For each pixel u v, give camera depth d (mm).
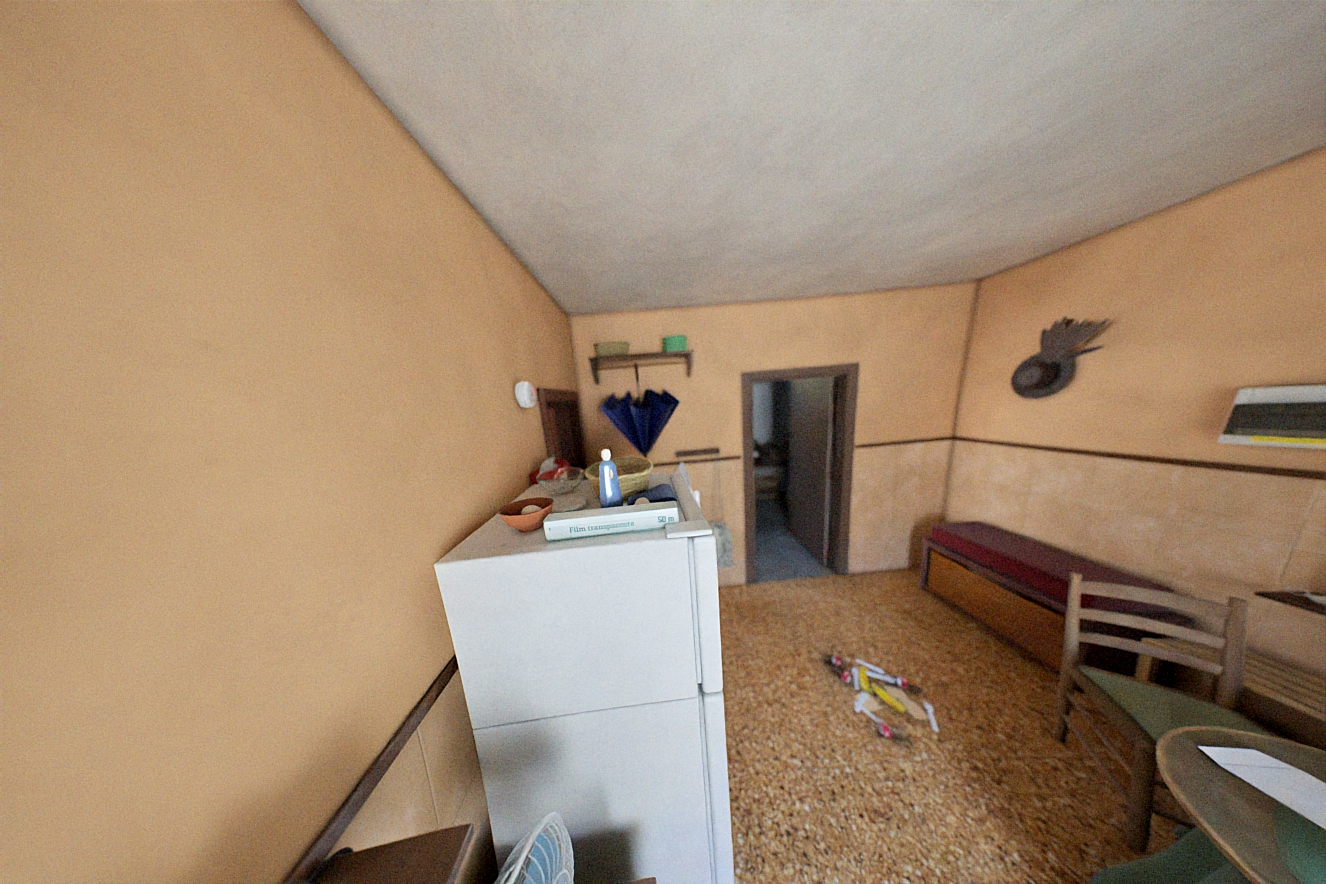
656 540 648
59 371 313
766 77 723
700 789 795
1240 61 959
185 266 388
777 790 1474
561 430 2398
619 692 721
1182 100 1039
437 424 755
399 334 669
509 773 748
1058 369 2083
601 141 839
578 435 2426
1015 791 1471
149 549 341
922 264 2001
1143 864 1112
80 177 343
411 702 622
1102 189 1440
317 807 471
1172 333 1736
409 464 657
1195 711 1352
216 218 421
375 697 551
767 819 1389
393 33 616
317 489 482
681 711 743
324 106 589
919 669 2005
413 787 623
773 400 5306
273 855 430
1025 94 886
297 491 457
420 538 669
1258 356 1569
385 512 590
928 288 2480
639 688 722
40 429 302
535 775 755
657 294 2065
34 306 310
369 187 649
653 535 670
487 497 950
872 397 2639
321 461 491
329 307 532
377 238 648
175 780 357
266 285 455
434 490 723
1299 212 1509
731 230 1332
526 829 785
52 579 301
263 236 462
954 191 1253
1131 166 1314
